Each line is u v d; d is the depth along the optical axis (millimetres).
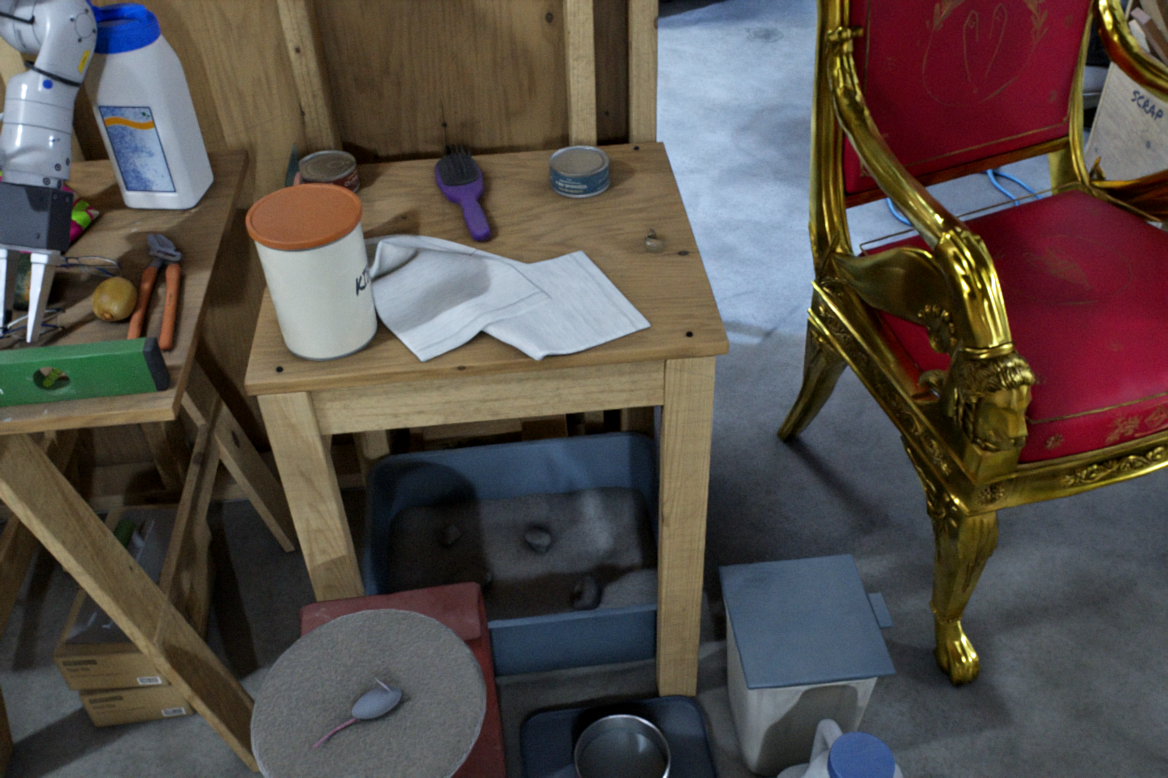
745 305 2559
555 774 1652
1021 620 1844
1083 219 1832
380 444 1971
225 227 1456
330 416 1319
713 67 3572
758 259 2705
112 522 1845
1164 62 2535
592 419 2080
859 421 2238
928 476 1632
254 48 1653
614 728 1690
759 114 3304
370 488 1906
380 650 1199
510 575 1886
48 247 1224
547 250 1454
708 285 1379
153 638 1469
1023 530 1997
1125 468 1570
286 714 1141
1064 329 1604
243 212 1829
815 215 1836
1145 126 2625
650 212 1519
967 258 1420
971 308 1415
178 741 1723
